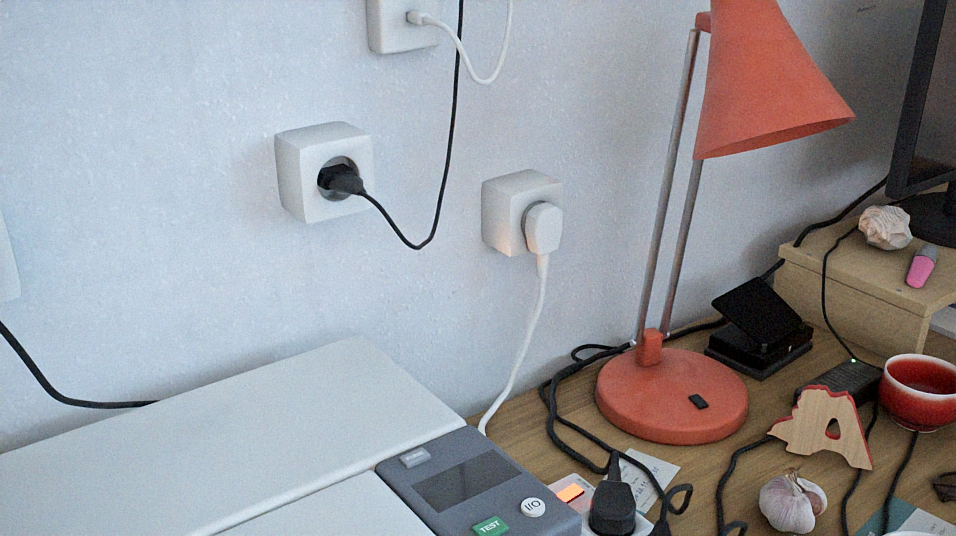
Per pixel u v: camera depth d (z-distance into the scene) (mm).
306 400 718
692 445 925
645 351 1001
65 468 643
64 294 709
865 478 880
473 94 871
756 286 1095
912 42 1291
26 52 632
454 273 940
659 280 1146
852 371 996
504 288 990
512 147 924
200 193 745
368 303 888
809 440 898
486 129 896
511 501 611
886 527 812
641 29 971
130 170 705
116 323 743
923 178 1033
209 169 742
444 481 629
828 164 1278
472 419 967
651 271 946
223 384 738
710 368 1011
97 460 651
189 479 632
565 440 934
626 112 1003
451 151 881
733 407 946
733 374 1003
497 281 980
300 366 762
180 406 711
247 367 833
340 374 751
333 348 788
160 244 741
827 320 1090
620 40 959
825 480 877
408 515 600
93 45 656
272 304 824
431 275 922
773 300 1086
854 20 1191
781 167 1214
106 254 717
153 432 680
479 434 678
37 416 732
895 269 1095
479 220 934
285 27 737
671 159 876
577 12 910
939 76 973
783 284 1169
